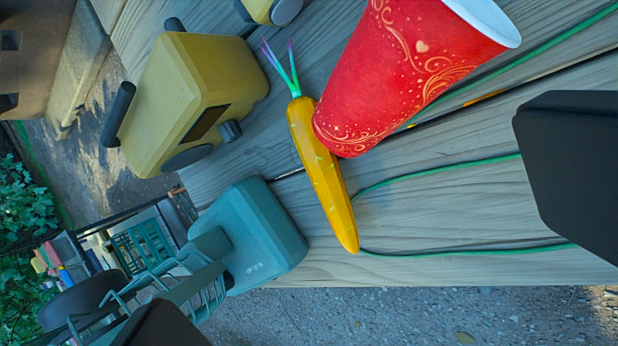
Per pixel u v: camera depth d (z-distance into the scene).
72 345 1.455
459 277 0.229
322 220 0.291
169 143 0.250
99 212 3.322
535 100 0.053
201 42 0.218
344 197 0.234
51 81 2.429
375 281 0.280
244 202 0.282
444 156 0.203
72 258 1.503
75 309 0.204
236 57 0.239
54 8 1.742
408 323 1.301
